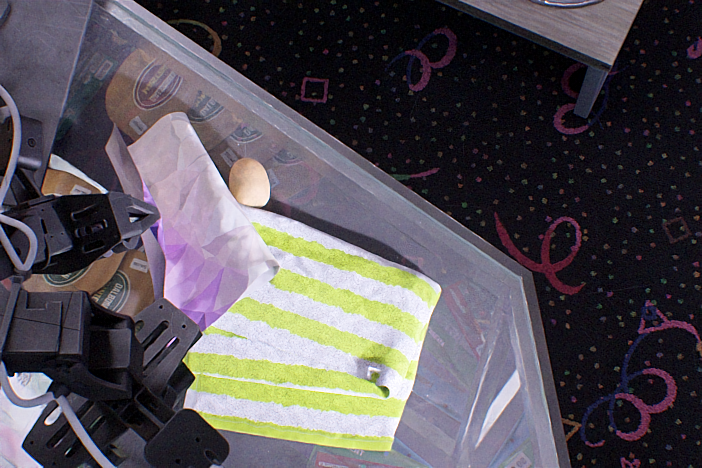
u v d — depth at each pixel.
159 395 1.096
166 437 1.041
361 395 1.431
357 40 2.674
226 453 1.047
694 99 2.634
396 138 2.608
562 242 2.542
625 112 2.625
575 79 2.647
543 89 2.641
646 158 2.595
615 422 2.435
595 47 2.413
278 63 2.658
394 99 2.634
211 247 1.459
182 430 1.044
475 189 2.575
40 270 1.365
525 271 1.502
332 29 2.682
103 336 1.045
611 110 2.627
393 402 1.439
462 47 2.669
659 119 2.621
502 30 2.681
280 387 1.451
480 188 2.576
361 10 2.695
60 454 1.086
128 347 1.039
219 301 1.447
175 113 1.537
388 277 1.464
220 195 1.464
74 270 1.334
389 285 1.460
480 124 2.617
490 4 2.440
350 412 1.441
